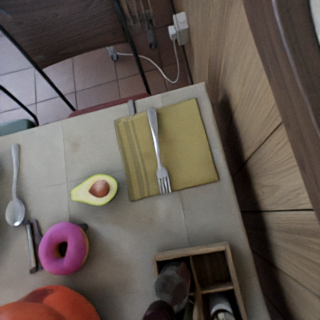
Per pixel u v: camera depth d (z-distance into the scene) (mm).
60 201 493
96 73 1468
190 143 464
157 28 1457
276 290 454
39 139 539
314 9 182
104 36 683
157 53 1414
